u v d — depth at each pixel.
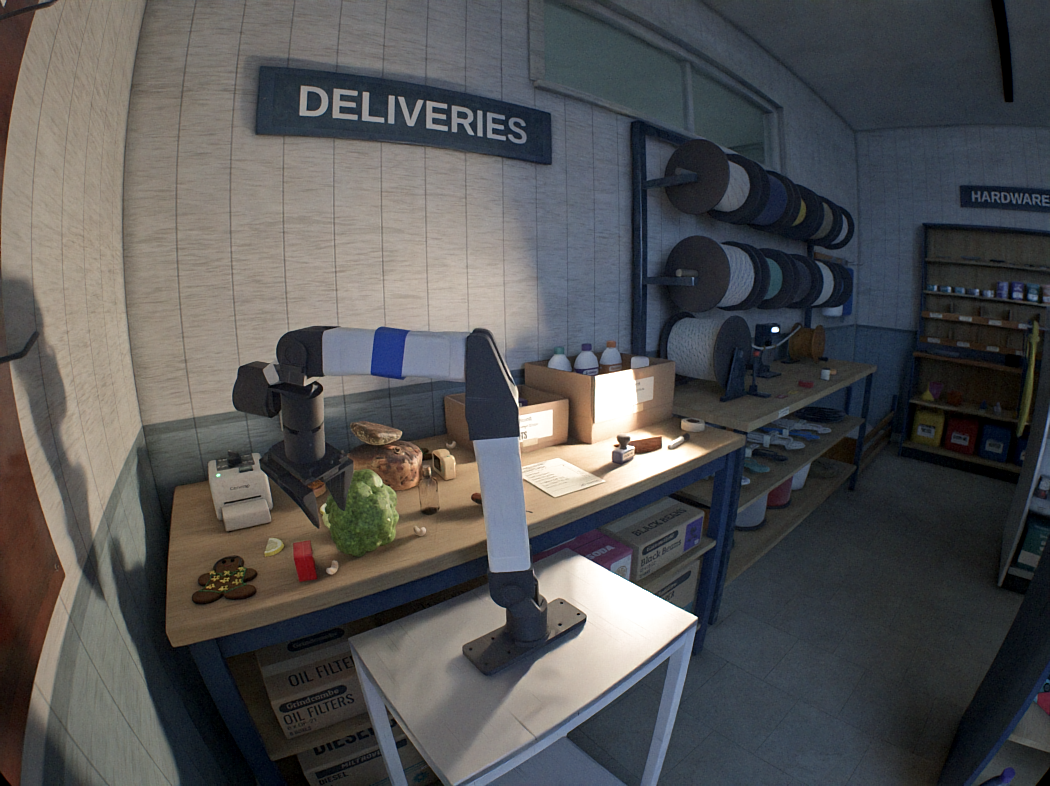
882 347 3.642
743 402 1.776
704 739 1.166
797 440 2.345
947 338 3.123
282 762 0.925
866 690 1.208
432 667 0.608
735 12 1.971
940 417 3.052
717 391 1.971
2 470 0.220
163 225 0.906
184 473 1.022
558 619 0.704
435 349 0.558
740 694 1.327
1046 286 2.226
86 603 0.361
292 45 0.983
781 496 2.278
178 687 0.617
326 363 0.552
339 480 0.660
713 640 1.618
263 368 0.568
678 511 1.410
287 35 0.967
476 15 1.265
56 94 0.338
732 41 2.106
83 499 0.444
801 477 2.460
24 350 0.203
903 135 3.085
